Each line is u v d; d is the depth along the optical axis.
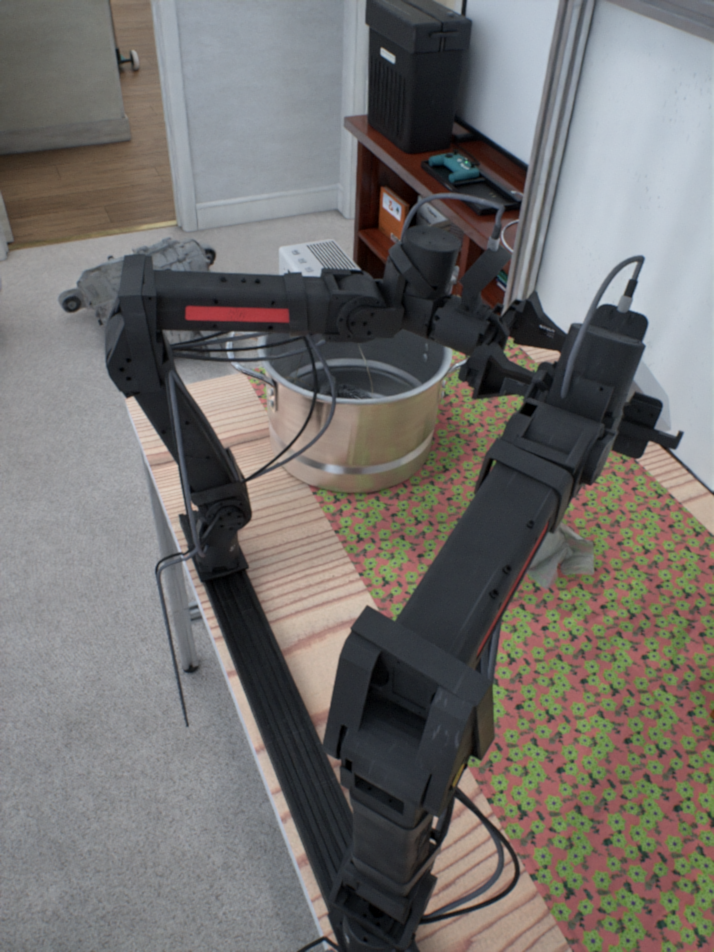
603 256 1.404
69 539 2.265
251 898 1.584
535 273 1.585
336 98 3.572
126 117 4.390
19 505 2.357
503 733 0.971
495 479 0.571
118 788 1.739
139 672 1.954
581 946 0.802
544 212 1.497
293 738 0.940
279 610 1.098
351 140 3.581
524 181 2.204
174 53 3.178
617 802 0.913
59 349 2.951
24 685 1.917
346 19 3.346
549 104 1.368
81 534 2.281
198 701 1.901
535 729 0.977
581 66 1.342
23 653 1.983
